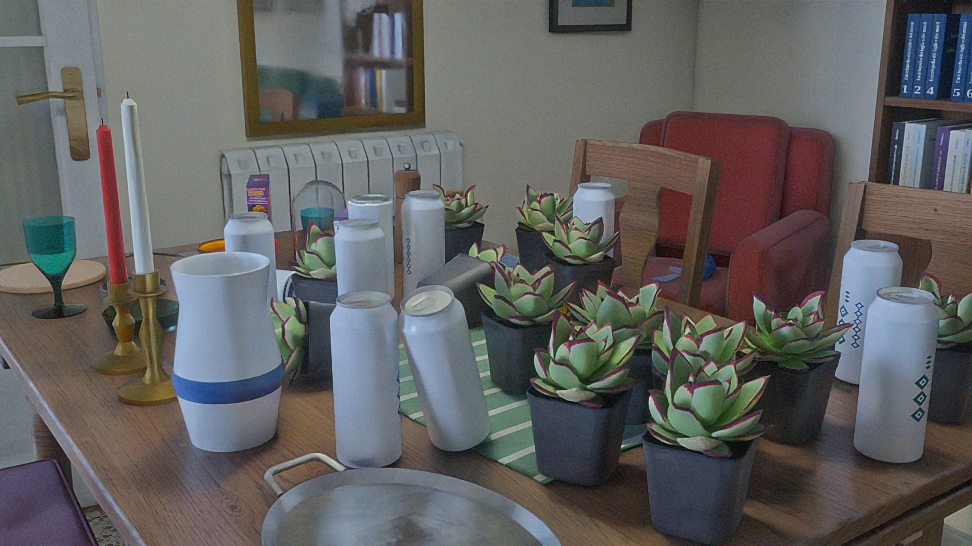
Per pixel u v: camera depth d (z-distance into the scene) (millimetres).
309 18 2609
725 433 808
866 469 968
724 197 3033
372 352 929
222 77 2530
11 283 1588
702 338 934
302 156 2606
